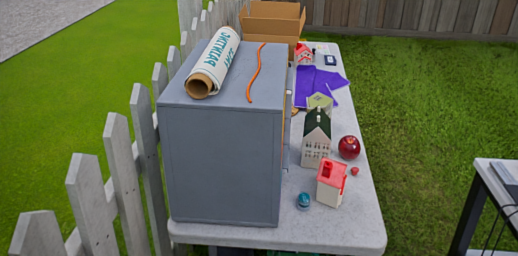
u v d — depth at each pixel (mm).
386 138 2123
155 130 949
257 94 721
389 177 1818
